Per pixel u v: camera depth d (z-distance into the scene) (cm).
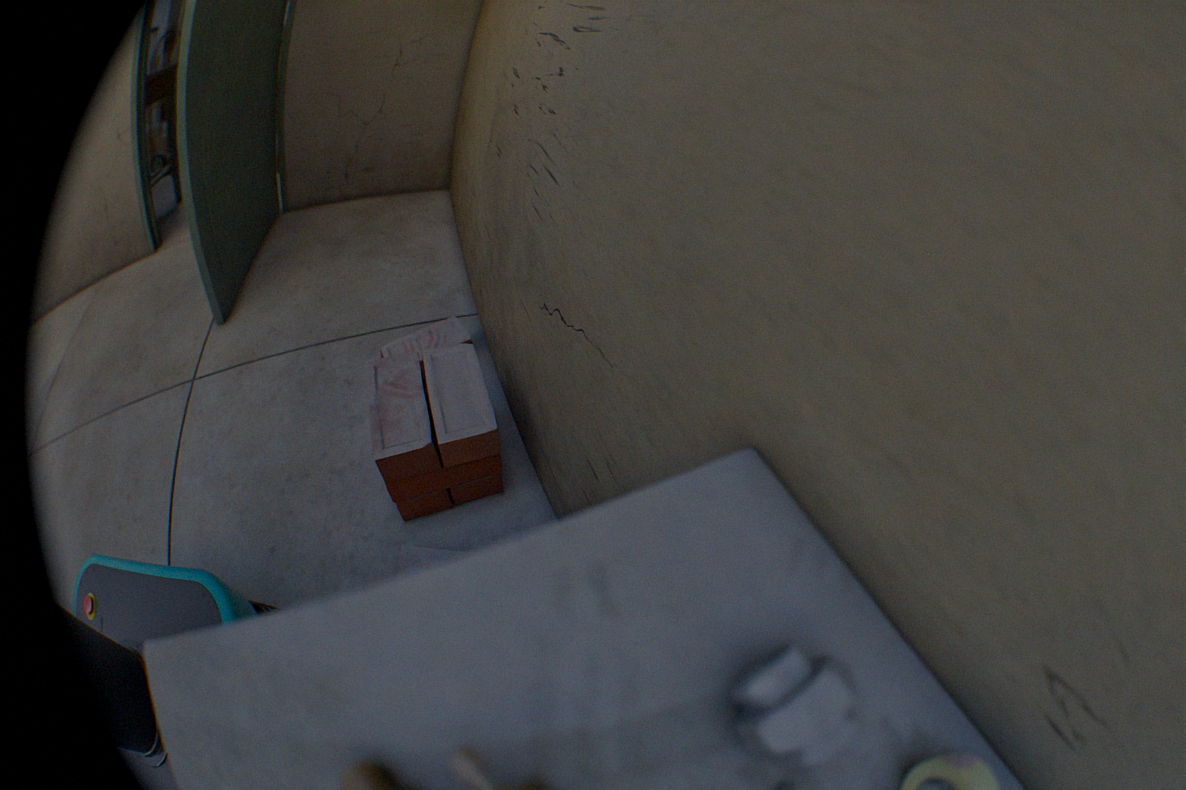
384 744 8.0
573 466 60.9
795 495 27.3
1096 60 8.2
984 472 17.4
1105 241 11.1
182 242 49.9
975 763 12.2
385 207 123.3
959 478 18.5
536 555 17.4
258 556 37.9
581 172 41.1
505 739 10.9
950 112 14.3
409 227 121.2
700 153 26.8
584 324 46.8
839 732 12.5
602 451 50.3
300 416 60.3
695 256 29.6
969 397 17.4
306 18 42.5
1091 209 11.1
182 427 34.7
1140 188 9.1
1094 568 13.2
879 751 15.8
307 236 92.6
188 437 35.2
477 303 105.6
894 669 19.9
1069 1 7.6
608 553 19.1
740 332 27.9
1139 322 10.7
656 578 19.2
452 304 105.9
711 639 18.0
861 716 17.2
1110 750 10.7
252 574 34.9
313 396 65.1
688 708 15.0
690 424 34.5
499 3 70.5
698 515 22.9
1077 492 13.8
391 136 111.7
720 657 17.4
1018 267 14.3
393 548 57.5
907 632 22.1
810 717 12.1
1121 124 8.7
